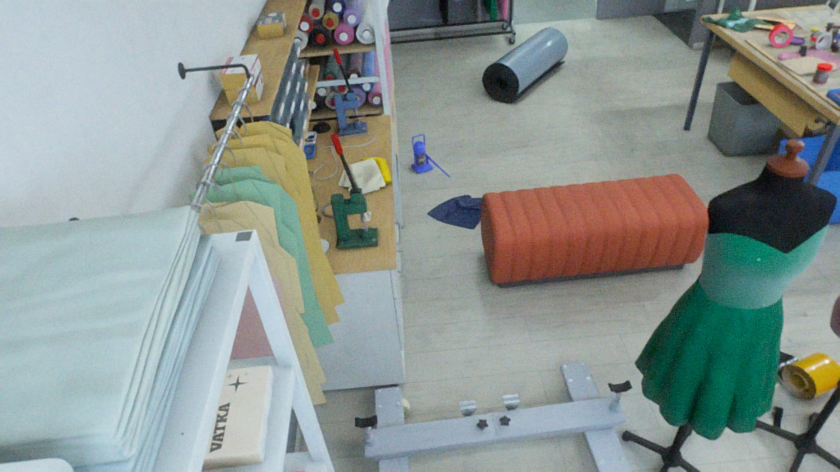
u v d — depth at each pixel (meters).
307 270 1.733
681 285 3.281
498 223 3.112
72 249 0.719
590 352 2.957
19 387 0.552
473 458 2.549
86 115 1.153
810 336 2.931
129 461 0.538
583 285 3.338
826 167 3.694
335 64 3.365
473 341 3.072
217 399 0.671
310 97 2.747
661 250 3.166
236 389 0.978
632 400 2.718
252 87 1.873
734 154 4.263
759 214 1.523
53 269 0.690
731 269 1.608
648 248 3.145
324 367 2.683
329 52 3.128
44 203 0.997
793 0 5.597
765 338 1.776
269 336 1.001
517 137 4.722
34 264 0.701
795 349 2.876
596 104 5.074
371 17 3.164
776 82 3.562
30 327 0.617
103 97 1.224
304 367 1.656
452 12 6.615
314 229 1.865
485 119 5.004
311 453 1.246
